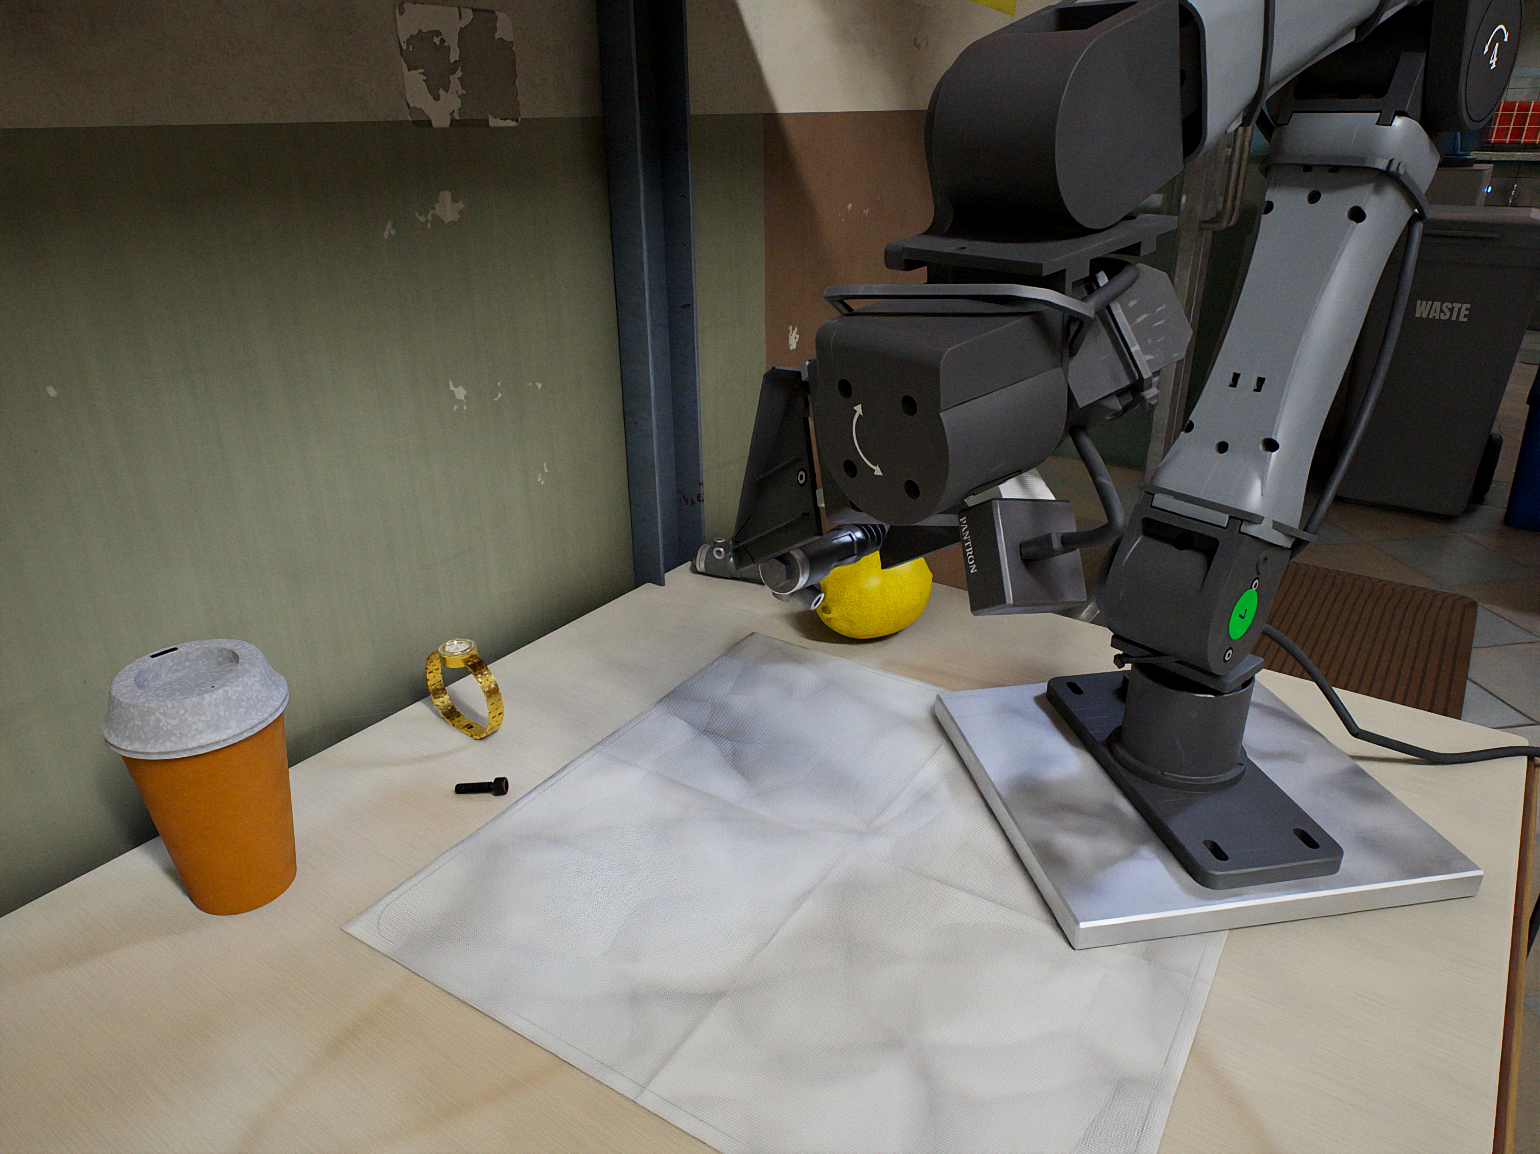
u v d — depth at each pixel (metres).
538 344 0.721
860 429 0.342
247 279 0.547
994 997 0.455
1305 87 0.486
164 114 0.497
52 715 0.519
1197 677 0.529
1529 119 5.611
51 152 0.464
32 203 0.462
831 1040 0.435
